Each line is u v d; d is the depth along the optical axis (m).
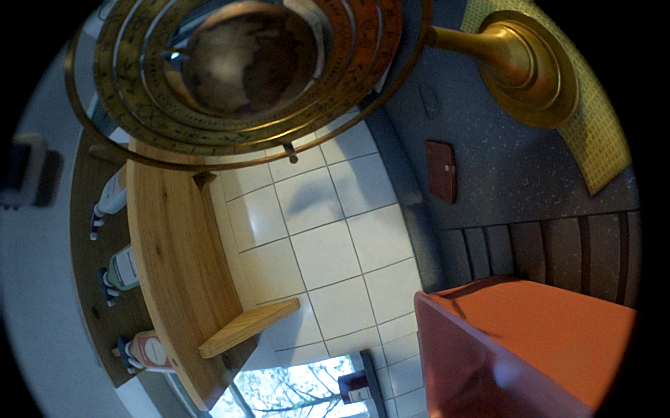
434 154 0.306
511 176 0.162
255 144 0.147
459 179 0.275
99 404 0.353
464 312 0.162
